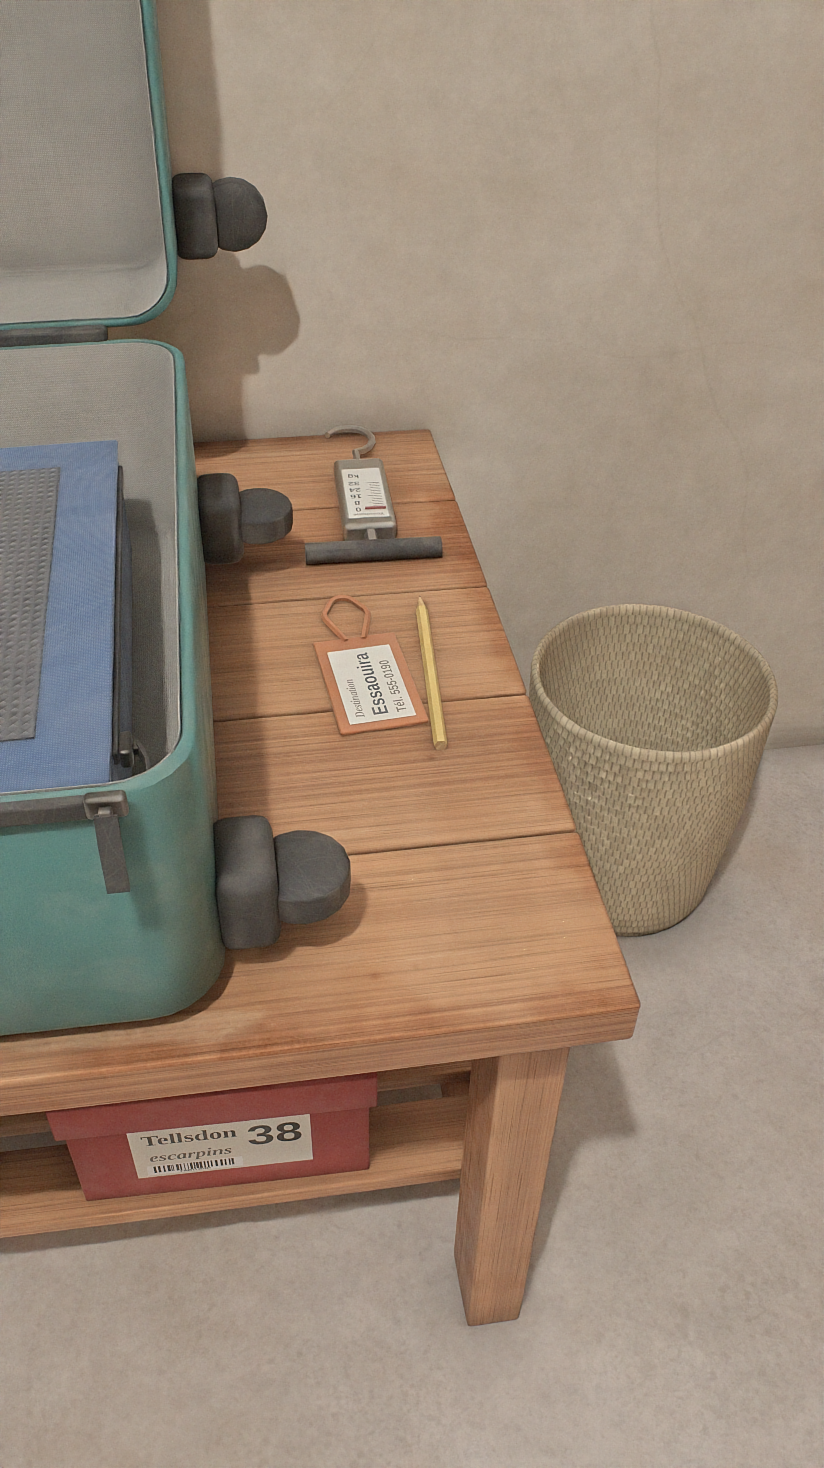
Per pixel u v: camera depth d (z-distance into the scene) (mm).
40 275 856
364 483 938
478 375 1024
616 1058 1064
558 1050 654
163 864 496
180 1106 756
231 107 856
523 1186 749
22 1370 850
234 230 826
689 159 931
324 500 949
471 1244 821
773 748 1383
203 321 956
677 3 855
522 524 1130
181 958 538
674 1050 1071
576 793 1047
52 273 858
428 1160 856
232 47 830
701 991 1121
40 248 850
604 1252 928
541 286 981
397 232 934
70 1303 889
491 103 882
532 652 1233
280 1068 573
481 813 686
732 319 1026
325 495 955
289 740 731
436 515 935
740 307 1020
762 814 1302
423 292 969
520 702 763
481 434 1061
